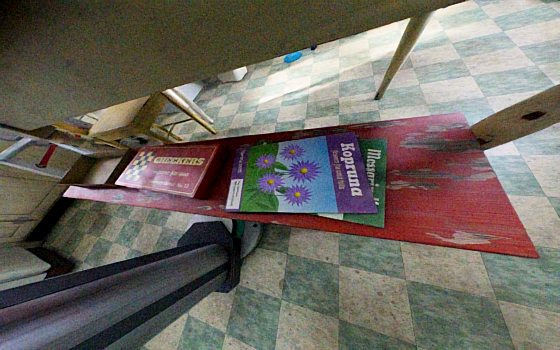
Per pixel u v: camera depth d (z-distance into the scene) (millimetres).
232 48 144
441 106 655
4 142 1010
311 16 114
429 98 691
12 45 165
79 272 300
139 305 247
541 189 441
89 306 202
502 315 365
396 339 400
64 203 1307
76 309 193
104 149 593
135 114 610
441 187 174
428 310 405
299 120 897
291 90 1061
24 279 776
